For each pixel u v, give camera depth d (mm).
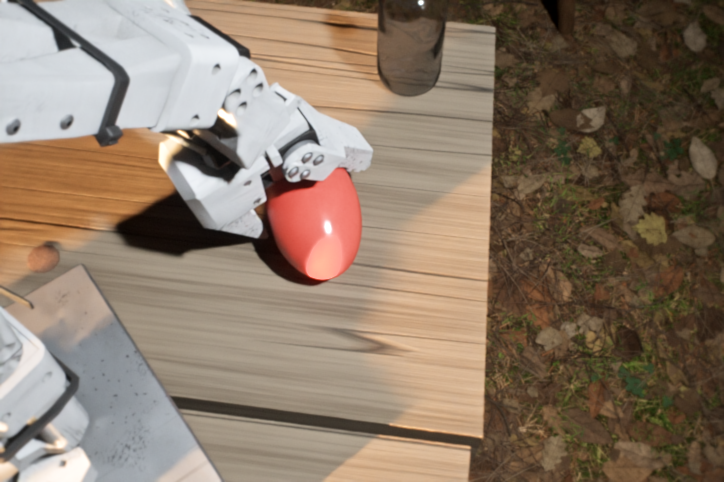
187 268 501
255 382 469
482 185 529
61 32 299
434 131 547
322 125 460
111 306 474
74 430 402
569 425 1261
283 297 493
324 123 465
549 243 1402
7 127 256
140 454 434
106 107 290
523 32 1611
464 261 505
